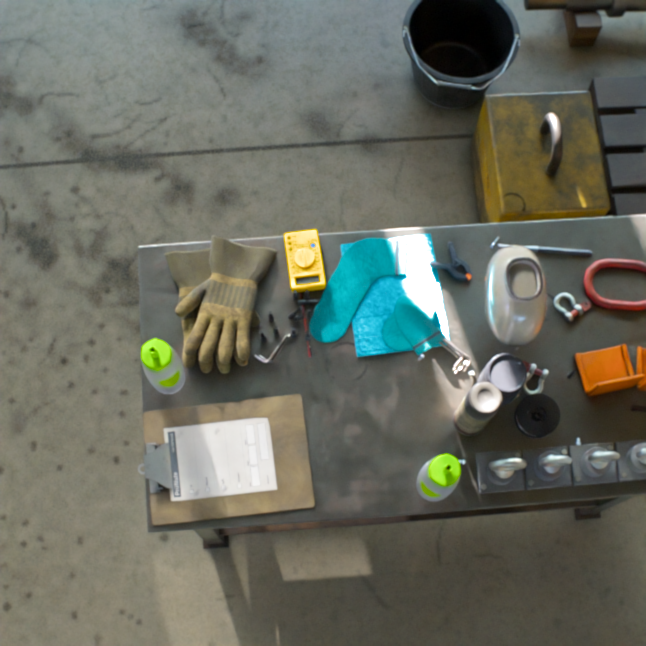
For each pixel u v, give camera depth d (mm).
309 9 3372
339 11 3371
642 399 2214
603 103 3131
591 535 2926
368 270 2279
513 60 3033
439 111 3276
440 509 2149
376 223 3172
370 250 2292
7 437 2987
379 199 3193
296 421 2193
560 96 2933
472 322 2257
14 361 3048
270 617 2859
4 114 3263
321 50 3331
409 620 2860
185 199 3188
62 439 2987
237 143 3240
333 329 2247
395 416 2201
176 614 2859
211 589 2878
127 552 2903
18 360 3049
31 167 3214
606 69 3325
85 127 3252
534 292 2041
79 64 3312
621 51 3344
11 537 2910
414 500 2154
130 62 3315
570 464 2176
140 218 3171
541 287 2027
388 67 3316
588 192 2854
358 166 3222
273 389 2214
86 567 2891
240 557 2903
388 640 2845
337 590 2881
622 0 3207
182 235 3157
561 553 2912
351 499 2153
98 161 3221
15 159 3221
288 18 3362
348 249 2292
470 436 2190
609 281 2285
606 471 2128
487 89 3299
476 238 2309
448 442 2187
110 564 2894
